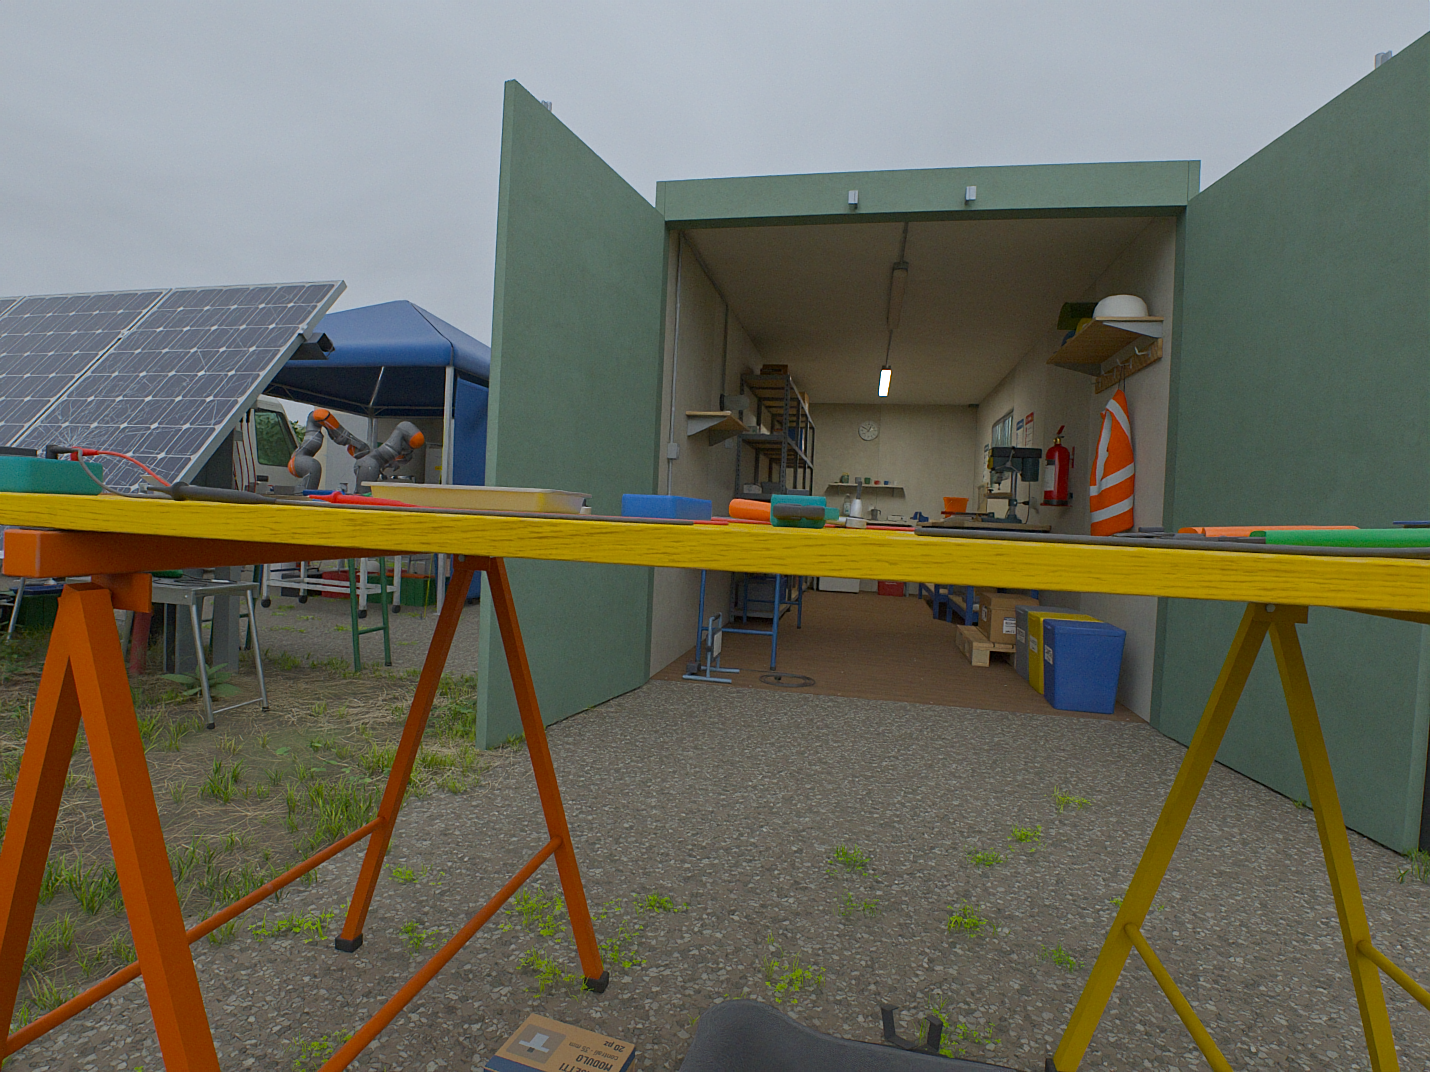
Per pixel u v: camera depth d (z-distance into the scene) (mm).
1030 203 3162
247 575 7554
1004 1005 1239
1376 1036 990
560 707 2825
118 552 617
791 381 5842
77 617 579
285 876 1056
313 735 2518
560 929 1418
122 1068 987
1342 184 2165
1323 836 1016
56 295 3652
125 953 1248
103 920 1341
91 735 577
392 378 8436
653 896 1522
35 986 1141
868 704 3352
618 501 3171
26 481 686
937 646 5082
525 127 2433
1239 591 394
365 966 1264
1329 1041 1154
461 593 1252
